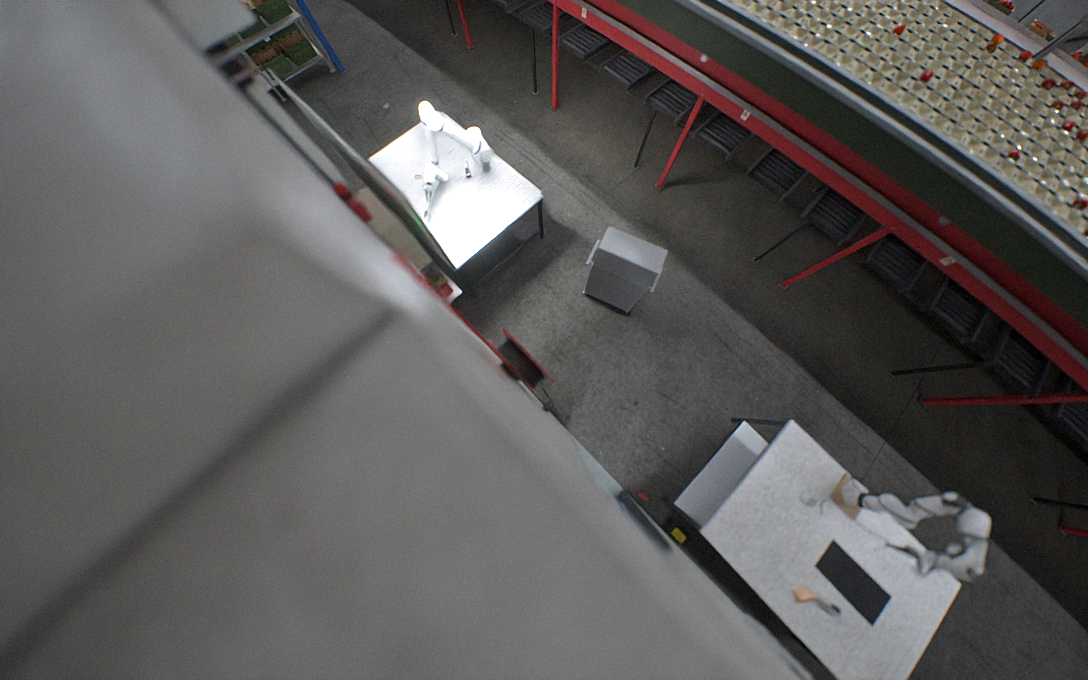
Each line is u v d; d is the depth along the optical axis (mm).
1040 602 2589
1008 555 2718
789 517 2118
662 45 2622
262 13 3637
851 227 2659
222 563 436
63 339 229
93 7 367
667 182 3938
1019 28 2873
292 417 499
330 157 4021
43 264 249
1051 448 3010
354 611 423
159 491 425
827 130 1921
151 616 412
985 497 2876
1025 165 1895
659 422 3083
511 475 479
